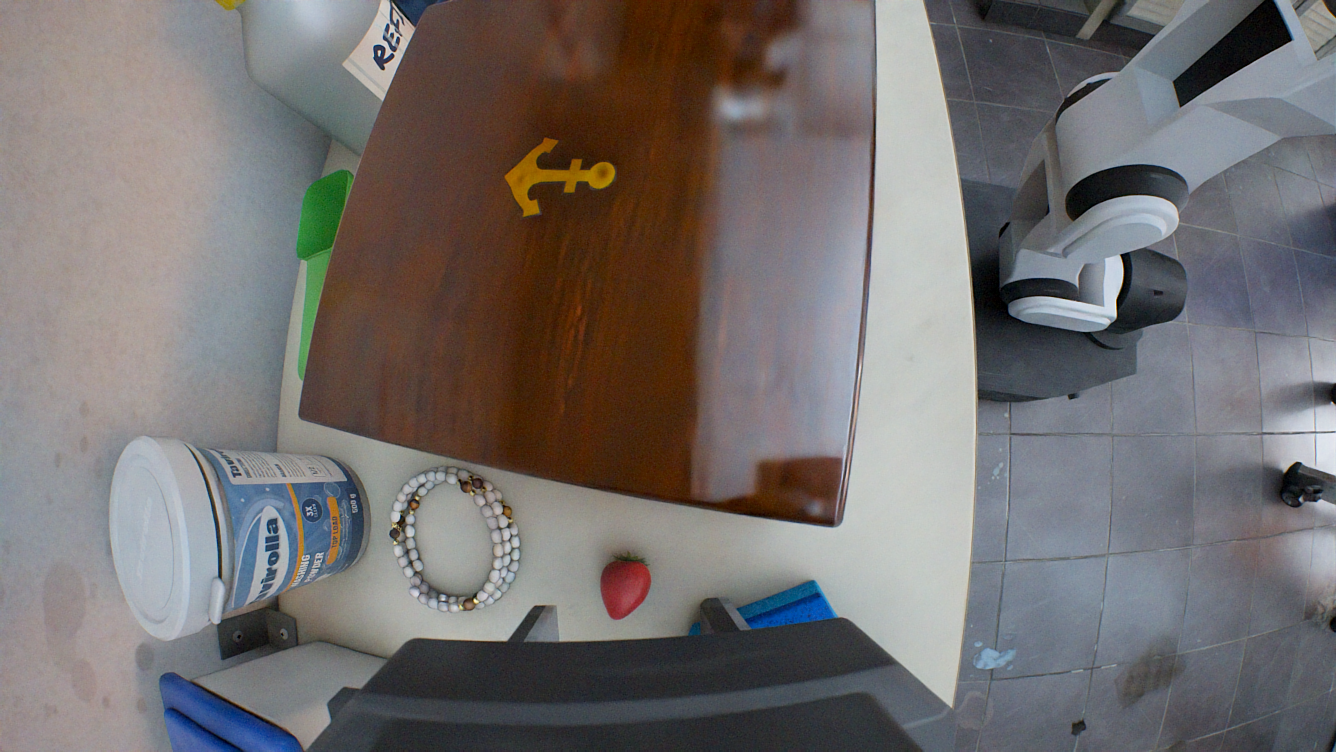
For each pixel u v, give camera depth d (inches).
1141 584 34.69
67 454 5.01
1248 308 35.38
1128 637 34.23
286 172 10.17
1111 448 36.74
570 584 8.73
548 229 5.10
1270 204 35.66
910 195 8.71
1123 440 36.60
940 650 7.71
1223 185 36.95
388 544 9.34
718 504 4.54
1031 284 27.01
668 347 4.77
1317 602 29.77
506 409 4.93
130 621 5.88
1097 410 37.31
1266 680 30.03
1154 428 36.18
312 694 6.64
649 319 4.83
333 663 8.11
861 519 8.20
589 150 5.15
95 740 4.27
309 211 9.42
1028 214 25.72
